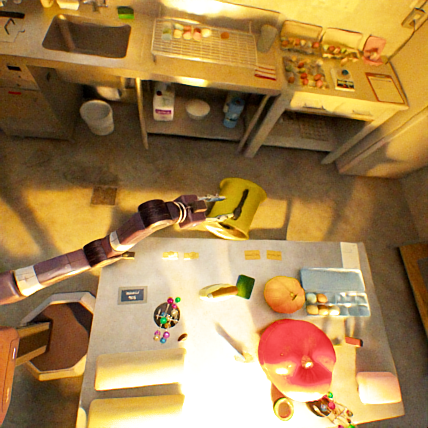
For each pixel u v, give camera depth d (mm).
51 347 1328
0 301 639
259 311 986
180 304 947
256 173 2332
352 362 968
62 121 1860
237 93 2012
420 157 2144
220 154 2349
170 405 762
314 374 749
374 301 1087
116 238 706
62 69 1481
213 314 953
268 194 2261
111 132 2240
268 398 871
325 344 792
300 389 733
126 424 725
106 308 898
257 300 1003
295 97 1649
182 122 2128
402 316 2009
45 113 1718
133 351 859
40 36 1382
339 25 1715
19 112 1705
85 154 2107
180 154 2272
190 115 2083
